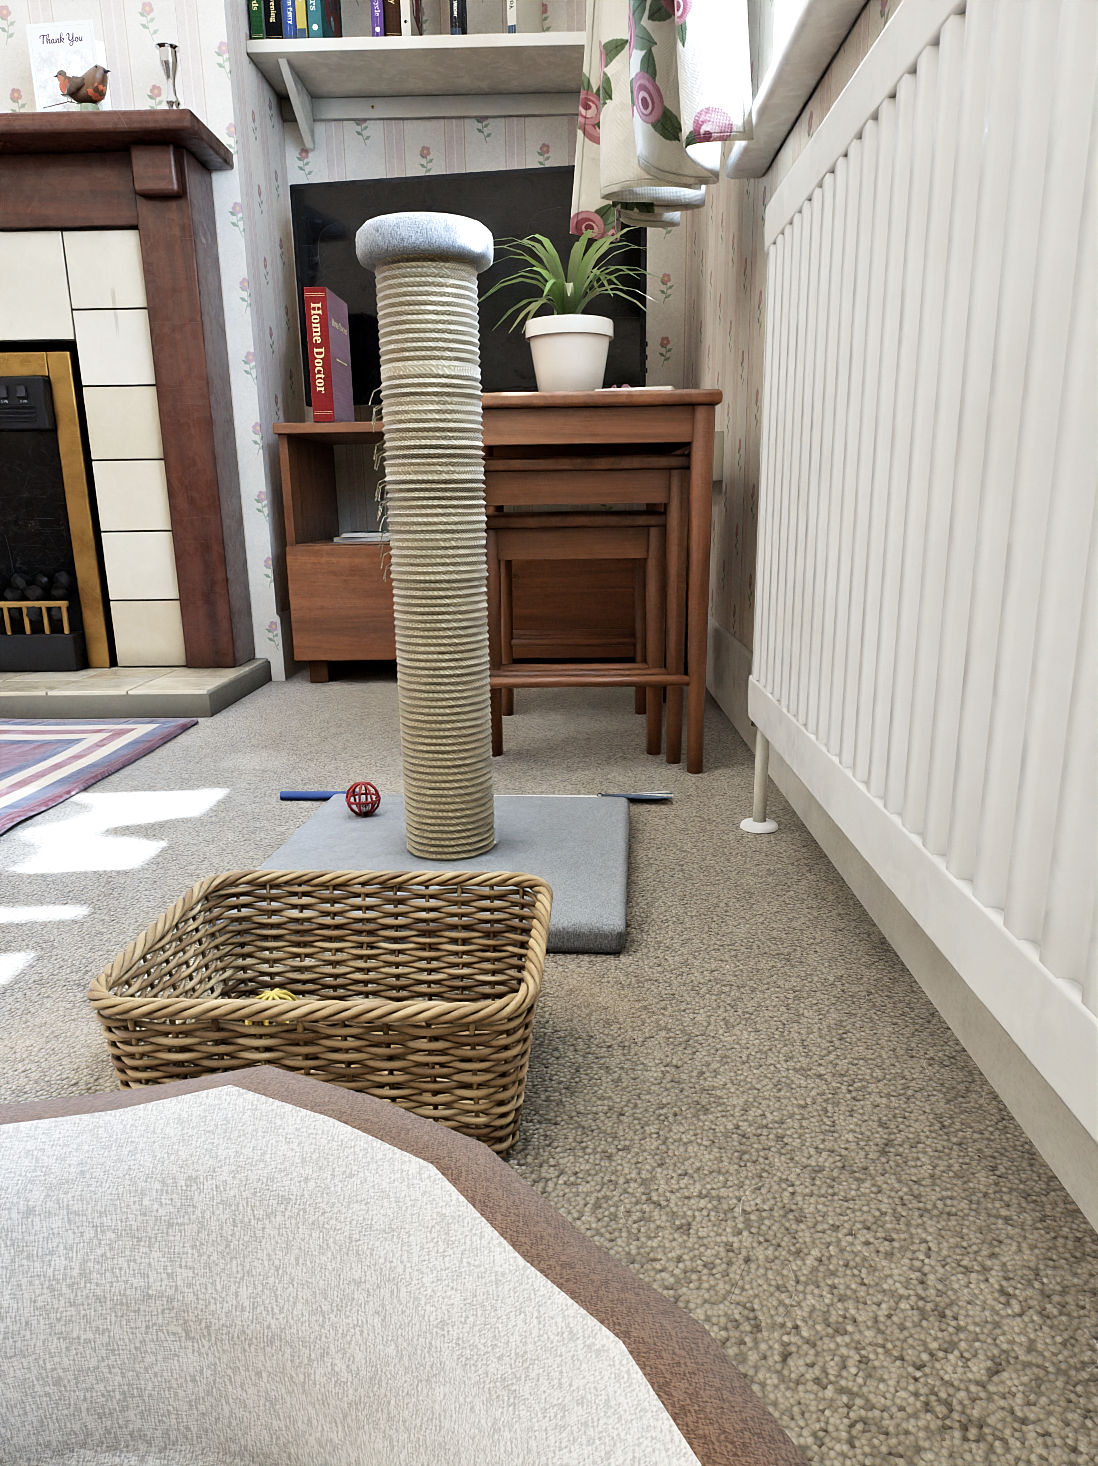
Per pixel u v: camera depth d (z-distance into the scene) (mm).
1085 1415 396
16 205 1731
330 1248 290
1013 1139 565
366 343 2012
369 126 2107
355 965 702
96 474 1857
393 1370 271
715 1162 549
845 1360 423
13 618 1894
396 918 698
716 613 1825
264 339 1965
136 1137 324
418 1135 316
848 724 655
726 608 1706
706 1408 215
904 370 537
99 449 1846
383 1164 301
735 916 871
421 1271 273
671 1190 528
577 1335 239
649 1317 245
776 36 1273
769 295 898
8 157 1712
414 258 805
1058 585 369
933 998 716
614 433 1214
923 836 514
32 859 1037
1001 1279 465
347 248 1971
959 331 467
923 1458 379
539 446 1675
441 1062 522
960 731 464
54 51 1686
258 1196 303
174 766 1397
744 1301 454
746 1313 448
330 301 1831
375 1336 278
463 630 888
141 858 1035
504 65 1936
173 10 1754
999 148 419
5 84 1789
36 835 1112
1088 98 353
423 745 913
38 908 910
